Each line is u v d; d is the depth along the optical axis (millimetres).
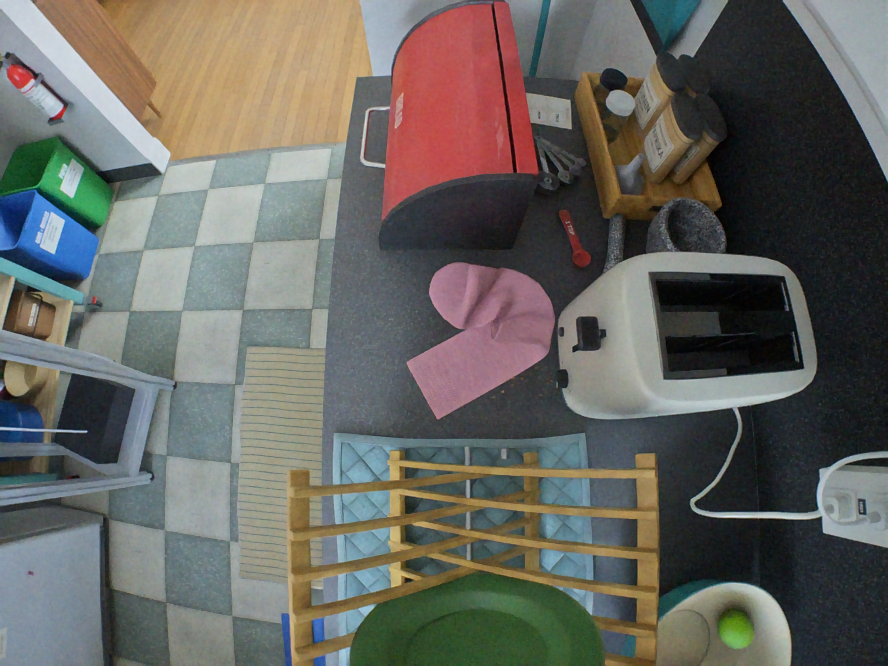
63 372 1391
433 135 437
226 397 1383
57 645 809
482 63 445
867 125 97
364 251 554
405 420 491
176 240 1568
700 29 541
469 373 505
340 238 560
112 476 1084
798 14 115
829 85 319
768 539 421
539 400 498
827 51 106
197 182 1654
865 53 88
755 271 346
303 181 1644
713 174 568
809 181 374
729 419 488
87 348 1425
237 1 2088
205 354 1428
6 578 712
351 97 1786
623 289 342
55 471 1168
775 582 391
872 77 88
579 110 624
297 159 1679
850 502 279
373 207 574
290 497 276
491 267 520
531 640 265
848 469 297
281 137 1719
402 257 552
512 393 501
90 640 940
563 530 446
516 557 440
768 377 316
